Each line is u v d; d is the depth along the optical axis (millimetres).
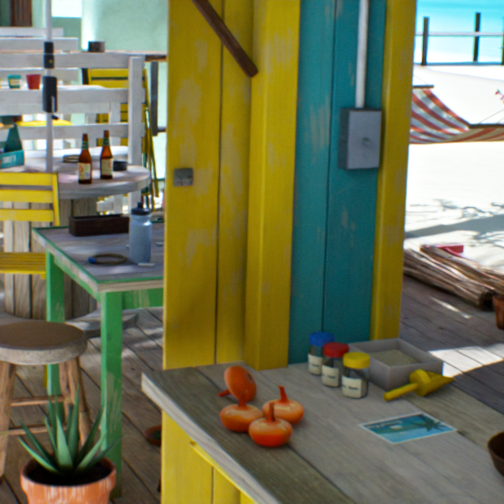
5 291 6026
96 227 4539
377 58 2529
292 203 2475
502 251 7910
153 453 4484
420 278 6948
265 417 2212
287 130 2437
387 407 2333
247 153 2532
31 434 3690
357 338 2651
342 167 2522
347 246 2593
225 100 2489
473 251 7886
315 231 2555
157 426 4677
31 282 5911
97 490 3632
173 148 2469
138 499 4096
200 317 2569
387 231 2601
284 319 2523
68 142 8502
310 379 2477
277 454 2093
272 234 2471
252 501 2587
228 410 2182
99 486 3634
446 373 5472
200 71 2456
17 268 5232
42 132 7019
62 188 5571
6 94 6888
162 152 9985
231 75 2483
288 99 2424
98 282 3871
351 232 2590
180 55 2434
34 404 4941
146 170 6120
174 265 2523
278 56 2396
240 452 2097
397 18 2505
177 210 2500
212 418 2249
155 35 9758
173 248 2514
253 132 2464
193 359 2583
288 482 1981
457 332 6096
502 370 5534
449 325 6212
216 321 2589
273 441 2099
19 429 4194
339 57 2494
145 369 5403
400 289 2644
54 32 9025
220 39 2393
